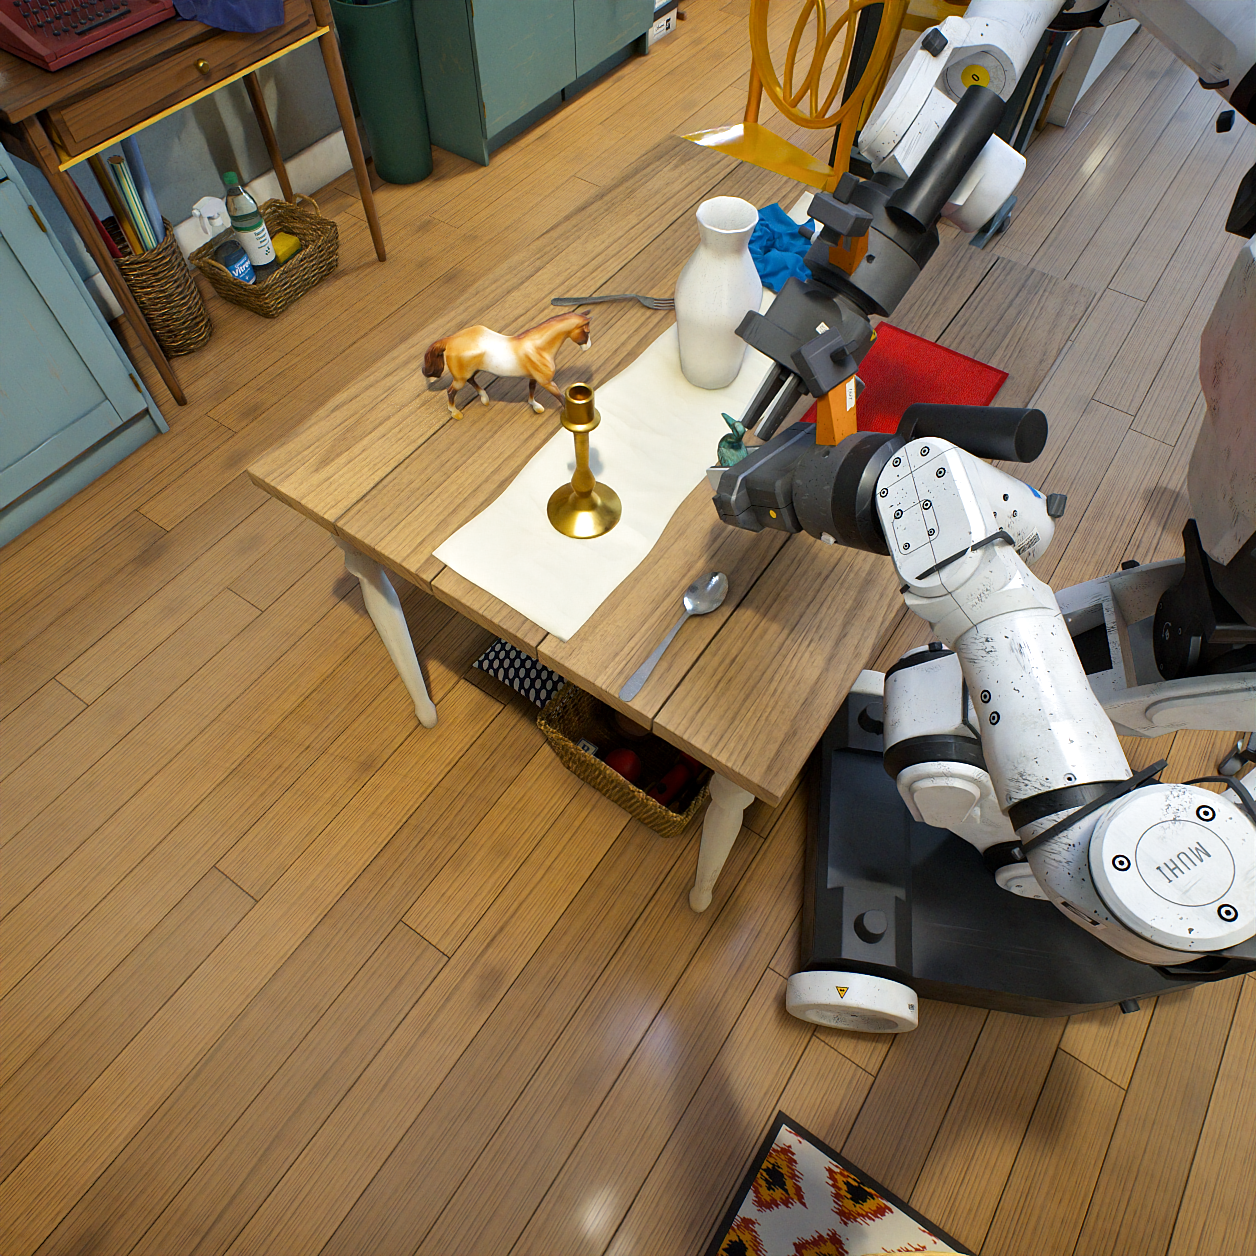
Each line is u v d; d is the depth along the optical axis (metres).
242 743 1.692
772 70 2.000
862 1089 1.382
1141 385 2.277
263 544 1.956
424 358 1.091
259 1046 1.405
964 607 0.523
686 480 1.086
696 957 1.488
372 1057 1.398
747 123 2.100
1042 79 2.115
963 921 1.360
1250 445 0.621
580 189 2.730
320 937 1.498
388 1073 1.386
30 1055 1.393
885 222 0.675
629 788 1.442
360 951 1.486
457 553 1.019
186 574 1.909
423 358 1.203
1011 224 2.663
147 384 2.230
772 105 3.023
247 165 2.490
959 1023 1.437
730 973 1.474
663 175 1.455
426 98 2.731
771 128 2.941
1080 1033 1.431
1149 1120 1.364
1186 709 0.840
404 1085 1.377
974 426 0.573
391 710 1.735
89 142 1.700
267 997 1.445
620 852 1.585
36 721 1.711
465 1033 1.419
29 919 1.508
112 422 1.979
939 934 1.349
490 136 2.711
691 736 0.897
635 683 0.927
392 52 2.414
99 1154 1.322
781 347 0.730
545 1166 1.321
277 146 2.445
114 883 1.543
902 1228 1.280
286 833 1.596
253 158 2.494
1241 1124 1.363
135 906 1.521
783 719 0.909
